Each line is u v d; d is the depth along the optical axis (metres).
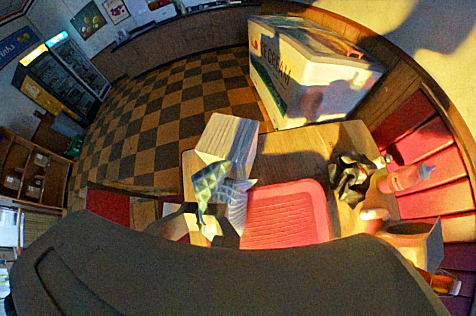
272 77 0.853
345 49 0.552
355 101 0.643
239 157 0.203
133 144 1.407
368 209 0.233
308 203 0.291
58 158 1.223
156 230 0.062
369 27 0.297
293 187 0.300
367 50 0.416
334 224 0.260
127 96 1.931
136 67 1.881
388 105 0.445
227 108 1.407
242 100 1.432
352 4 0.276
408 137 0.316
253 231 0.284
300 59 0.459
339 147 0.331
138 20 1.321
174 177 1.172
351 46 0.495
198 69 1.848
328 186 0.300
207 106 1.458
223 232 0.064
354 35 0.437
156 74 2.050
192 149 0.389
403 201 0.355
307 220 0.275
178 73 1.896
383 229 0.206
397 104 0.377
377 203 0.250
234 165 0.220
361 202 0.264
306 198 0.296
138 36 1.317
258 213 0.299
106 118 1.803
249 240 0.277
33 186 0.686
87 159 1.492
